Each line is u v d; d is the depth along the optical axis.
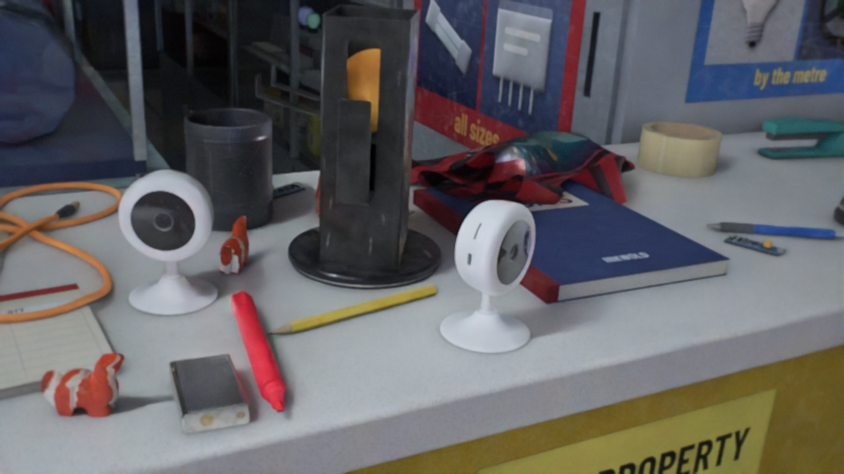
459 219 0.816
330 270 0.698
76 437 0.485
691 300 0.706
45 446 0.476
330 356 0.588
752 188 1.020
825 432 0.799
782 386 0.742
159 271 0.707
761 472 0.773
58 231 0.779
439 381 0.564
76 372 0.500
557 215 0.842
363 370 0.572
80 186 0.891
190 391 0.510
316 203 0.857
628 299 0.701
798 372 0.746
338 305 0.663
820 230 0.862
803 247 0.838
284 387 0.531
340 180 0.645
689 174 1.048
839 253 0.827
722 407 0.713
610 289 0.710
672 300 0.704
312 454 0.512
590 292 0.701
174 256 0.632
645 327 0.654
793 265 0.792
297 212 0.860
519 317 0.660
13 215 0.808
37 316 0.596
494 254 0.576
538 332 0.637
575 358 0.602
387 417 0.529
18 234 0.738
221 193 0.784
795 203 0.973
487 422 0.569
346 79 0.657
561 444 0.639
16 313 0.593
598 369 0.600
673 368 0.636
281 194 0.902
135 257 0.732
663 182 1.025
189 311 0.637
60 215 0.797
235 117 0.836
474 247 0.579
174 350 0.584
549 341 0.625
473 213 0.592
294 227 0.819
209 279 0.697
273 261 0.739
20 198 0.857
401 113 0.663
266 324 0.627
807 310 0.699
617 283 0.711
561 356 0.604
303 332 0.619
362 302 0.671
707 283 0.741
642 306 0.690
